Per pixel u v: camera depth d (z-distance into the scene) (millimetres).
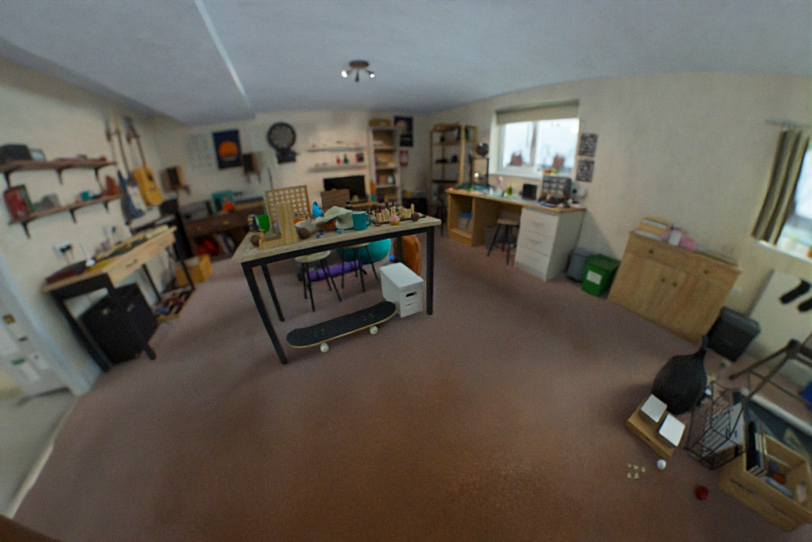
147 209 1937
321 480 735
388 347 1468
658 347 1271
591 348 1359
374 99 2916
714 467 518
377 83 2290
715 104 883
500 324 1657
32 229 544
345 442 896
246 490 643
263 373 1219
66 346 719
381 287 2188
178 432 784
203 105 1719
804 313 595
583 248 2178
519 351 1397
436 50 1538
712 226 1170
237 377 1167
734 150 882
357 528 588
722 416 617
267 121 2841
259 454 791
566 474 713
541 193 2416
